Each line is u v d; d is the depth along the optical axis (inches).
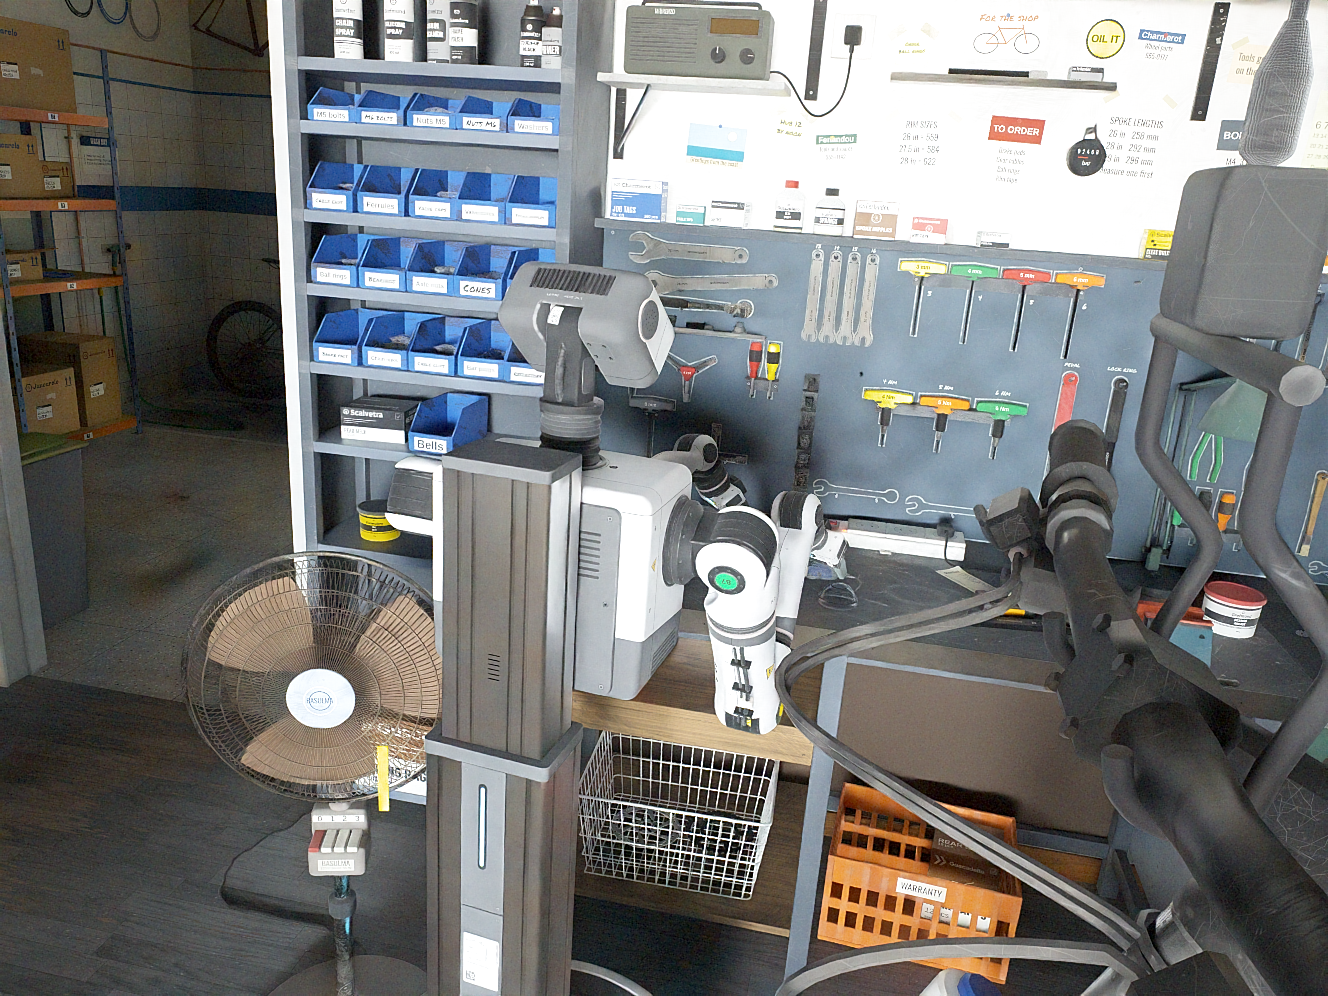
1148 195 79.24
